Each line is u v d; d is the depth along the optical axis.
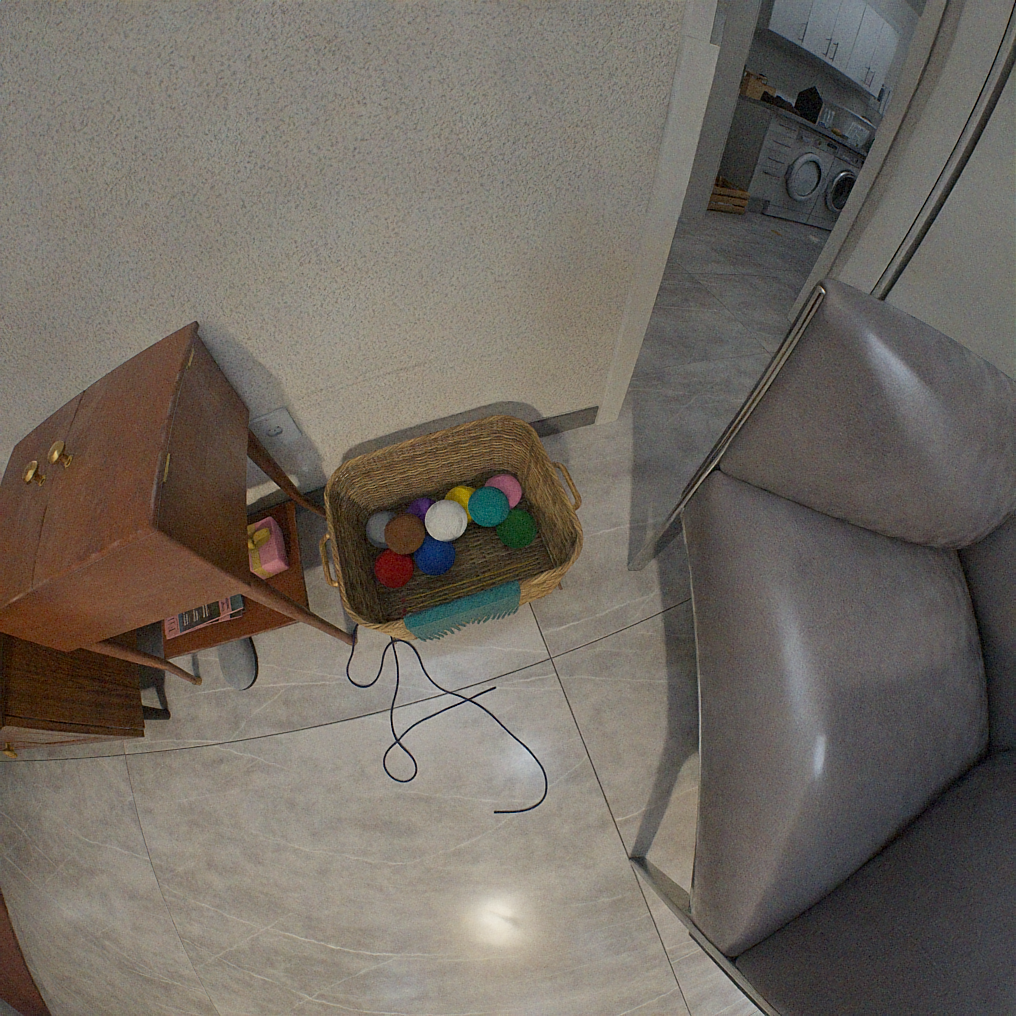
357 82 0.236
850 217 0.795
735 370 1.161
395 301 0.551
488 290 0.591
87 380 0.376
